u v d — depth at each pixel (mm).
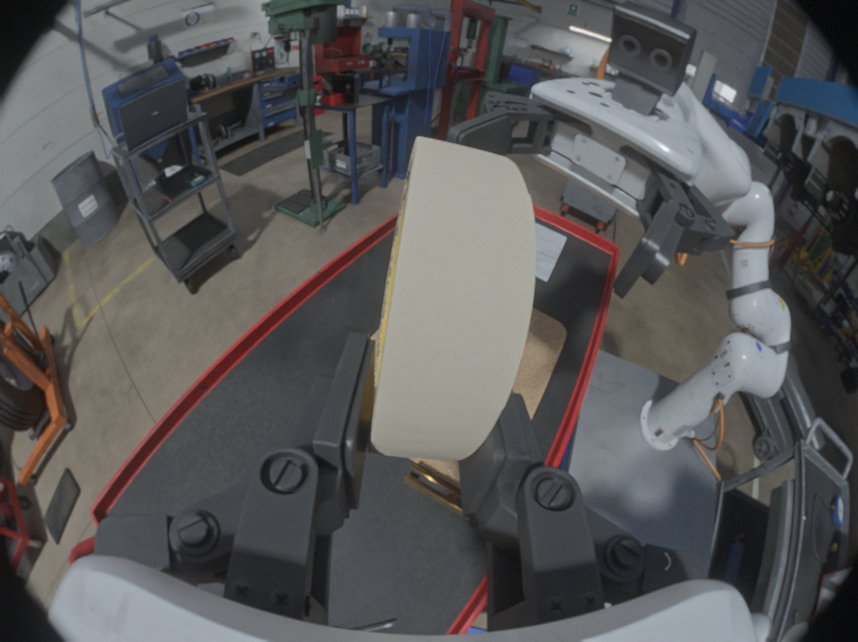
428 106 2404
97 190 1695
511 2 5103
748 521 567
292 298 528
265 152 3013
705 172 195
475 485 66
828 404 1500
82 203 1568
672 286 2183
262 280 1762
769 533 343
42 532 453
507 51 6925
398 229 122
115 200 2254
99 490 805
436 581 303
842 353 2180
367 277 608
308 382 458
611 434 566
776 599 179
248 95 2857
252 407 419
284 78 1437
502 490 57
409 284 51
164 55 1743
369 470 389
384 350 52
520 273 54
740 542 525
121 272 1699
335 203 2267
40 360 869
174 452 349
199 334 1472
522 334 55
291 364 474
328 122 3741
